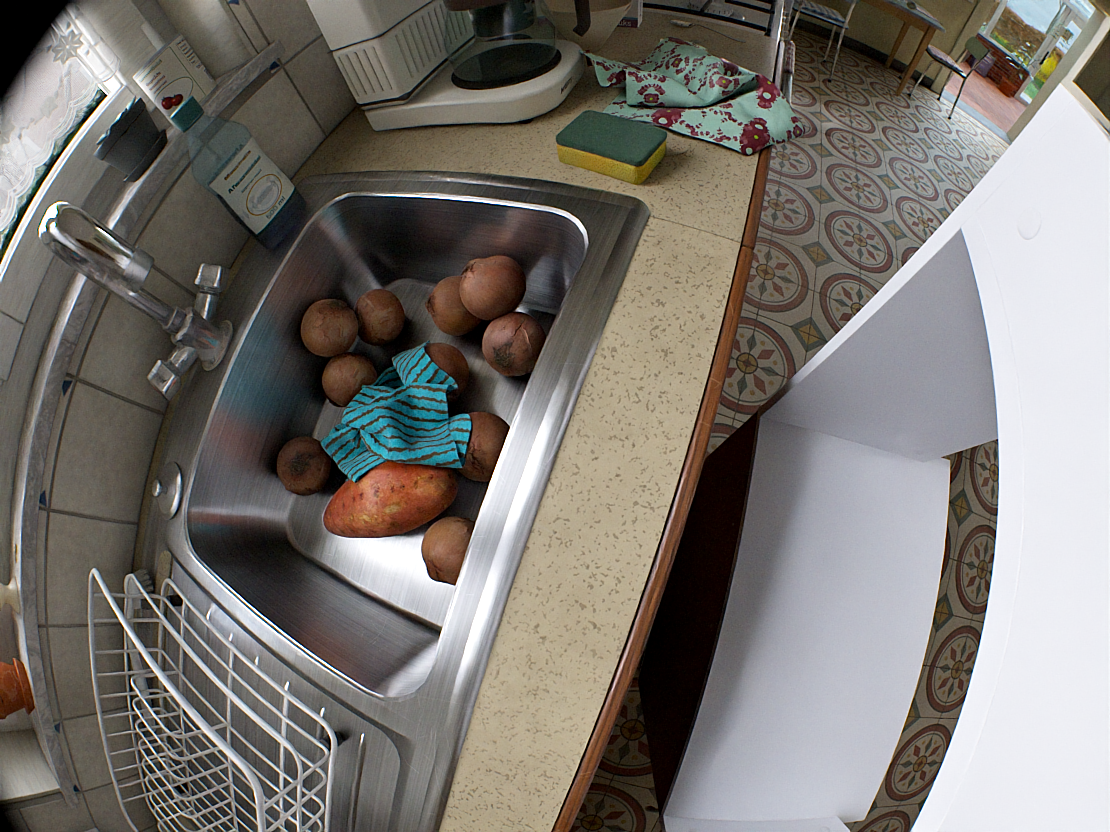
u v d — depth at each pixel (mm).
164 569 269
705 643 512
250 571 319
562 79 331
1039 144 69
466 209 351
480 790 236
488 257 405
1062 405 84
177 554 270
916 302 217
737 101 334
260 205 282
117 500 239
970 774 78
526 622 263
